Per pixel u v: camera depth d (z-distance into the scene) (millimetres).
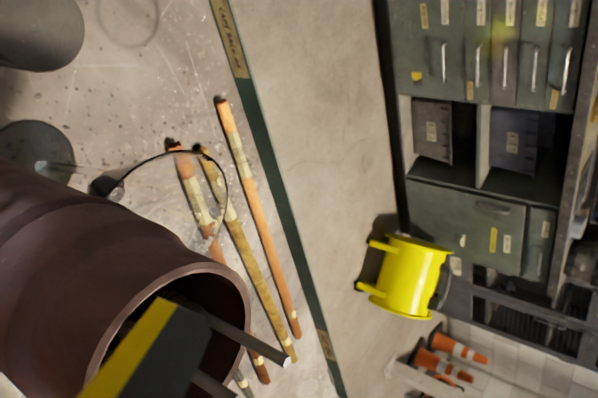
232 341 151
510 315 3160
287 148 1985
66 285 122
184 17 492
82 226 136
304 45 1905
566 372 3904
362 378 3215
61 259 127
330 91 2118
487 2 1846
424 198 2694
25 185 167
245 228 648
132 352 54
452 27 1989
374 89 2402
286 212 679
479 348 4404
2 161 201
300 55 1902
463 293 3291
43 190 163
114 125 462
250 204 636
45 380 119
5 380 441
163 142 511
